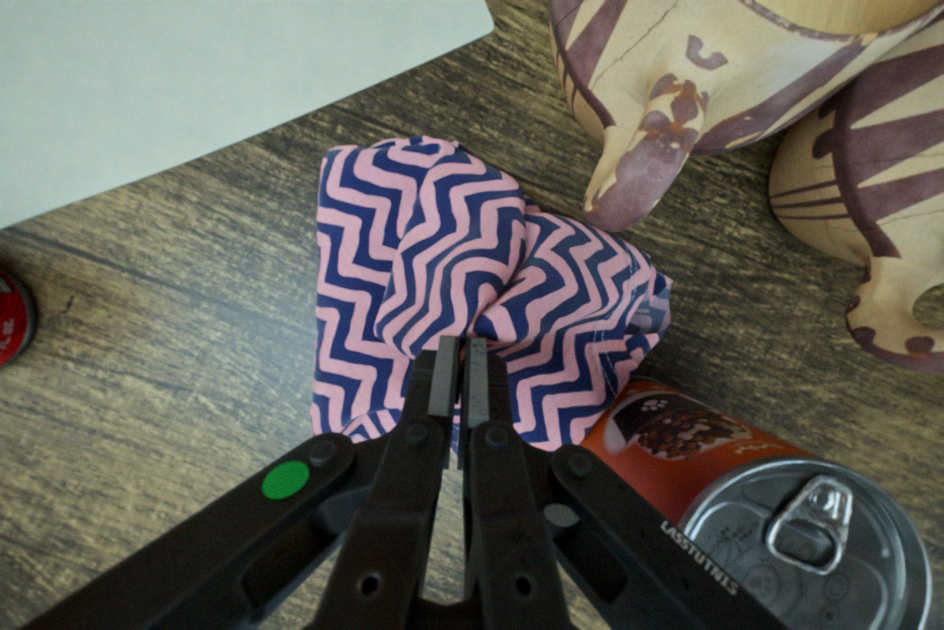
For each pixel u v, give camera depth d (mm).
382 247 183
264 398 202
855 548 109
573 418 176
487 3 195
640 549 63
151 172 192
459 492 211
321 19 191
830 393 218
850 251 157
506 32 197
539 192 203
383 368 174
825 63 97
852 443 221
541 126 201
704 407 152
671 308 210
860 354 218
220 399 201
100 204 192
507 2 196
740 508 107
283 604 210
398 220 183
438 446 76
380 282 182
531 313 126
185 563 54
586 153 203
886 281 140
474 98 198
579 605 219
